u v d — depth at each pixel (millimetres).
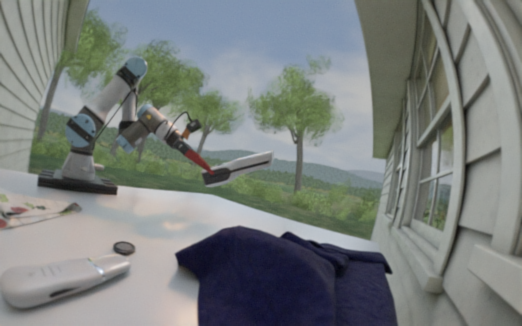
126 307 137
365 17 763
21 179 303
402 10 580
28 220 174
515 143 93
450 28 273
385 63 1092
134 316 130
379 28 797
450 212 336
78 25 1674
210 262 236
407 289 512
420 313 313
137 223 382
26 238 138
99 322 100
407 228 954
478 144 235
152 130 522
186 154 483
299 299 163
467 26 170
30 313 56
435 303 268
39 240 155
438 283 281
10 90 733
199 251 236
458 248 266
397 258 877
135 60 438
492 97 162
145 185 5746
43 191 317
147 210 503
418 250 542
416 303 375
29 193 262
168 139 525
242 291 194
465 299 150
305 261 193
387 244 1447
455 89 321
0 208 131
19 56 670
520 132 80
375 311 183
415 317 327
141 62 452
